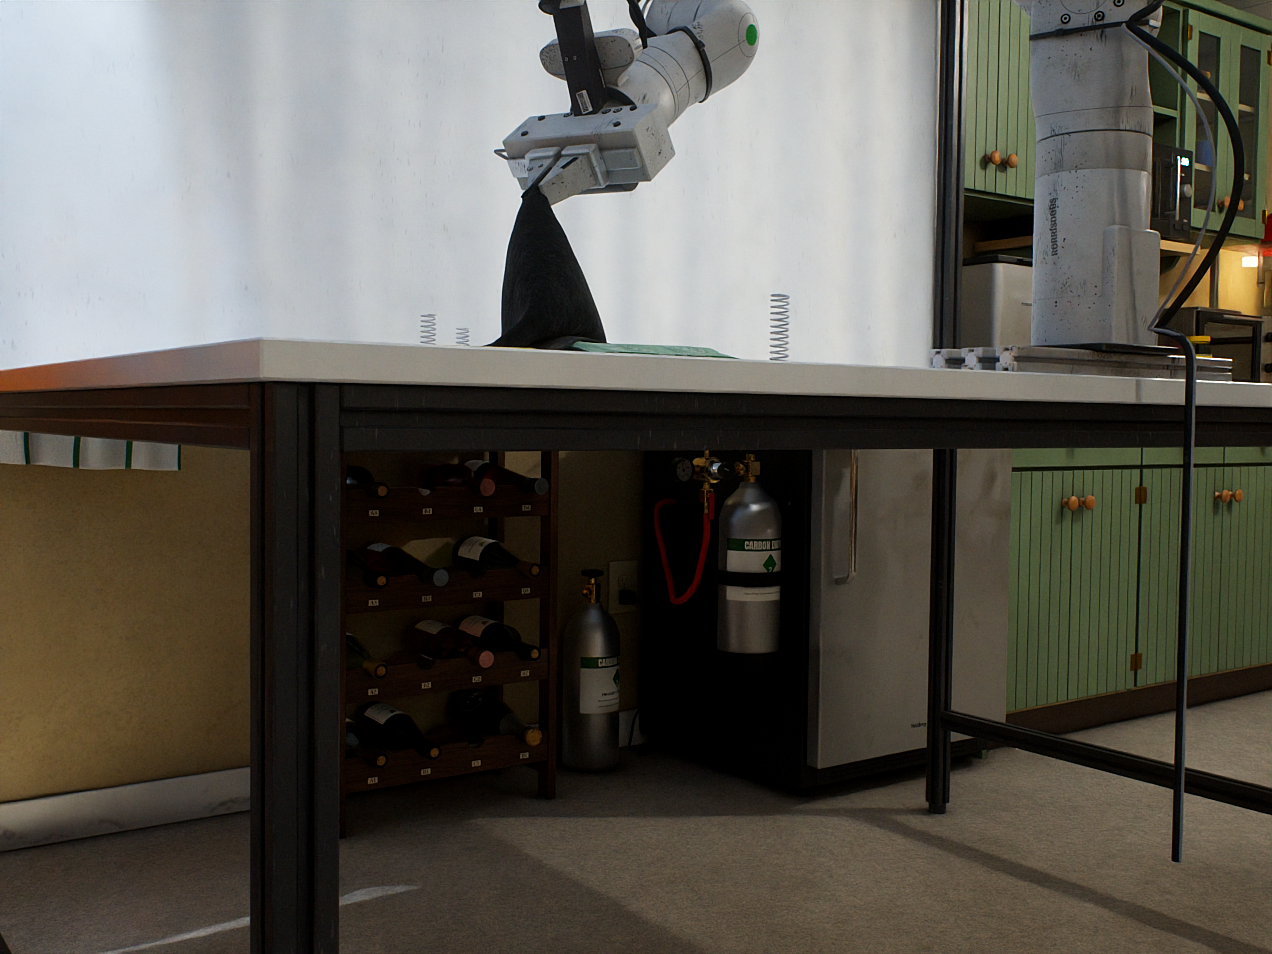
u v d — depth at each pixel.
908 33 2.649
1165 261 3.992
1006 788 2.916
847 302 2.604
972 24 3.406
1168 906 2.215
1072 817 2.708
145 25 1.788
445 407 0.703
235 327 1.889
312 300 1.952
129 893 2.217
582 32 1.015
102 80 1.769
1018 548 3.181
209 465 2.621
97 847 2.449
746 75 2.422
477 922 2.108
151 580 2.564
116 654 2.531
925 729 2.925
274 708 0.655
